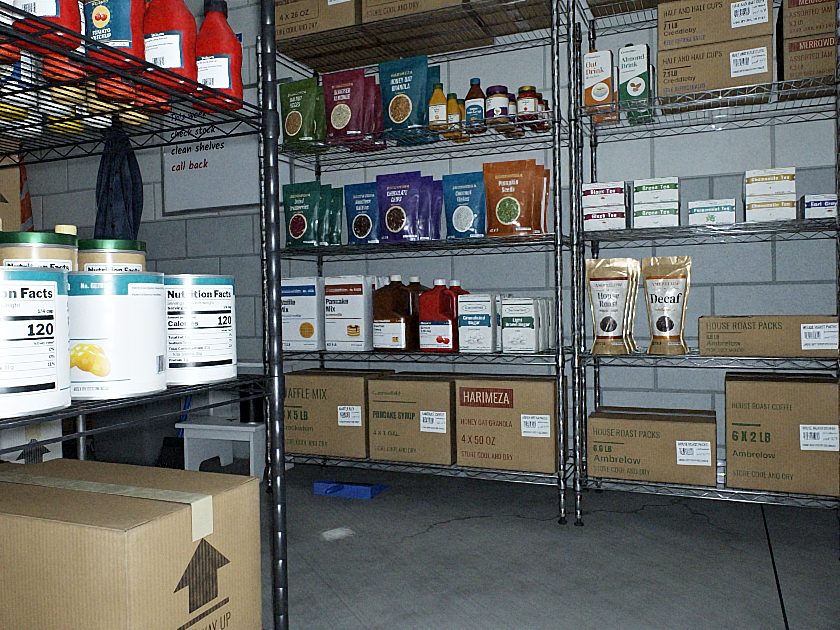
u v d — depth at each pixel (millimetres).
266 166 1234
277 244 1238
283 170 3294
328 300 2747
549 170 2639
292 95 2823
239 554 1193
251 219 3382
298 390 2778
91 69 1004
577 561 2010
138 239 3664
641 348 2568
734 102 2286
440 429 2545
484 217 2659
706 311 2591
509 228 2447
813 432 2074
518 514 2461
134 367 988
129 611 969
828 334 2050
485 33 2732
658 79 2222
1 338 814
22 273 828
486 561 2024
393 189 2663
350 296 2699
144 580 994
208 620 1119
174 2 1087
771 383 2117
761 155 2508
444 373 2831
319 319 2780
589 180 2747
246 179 3378
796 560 1987
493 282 2911
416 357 3056
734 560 1995
